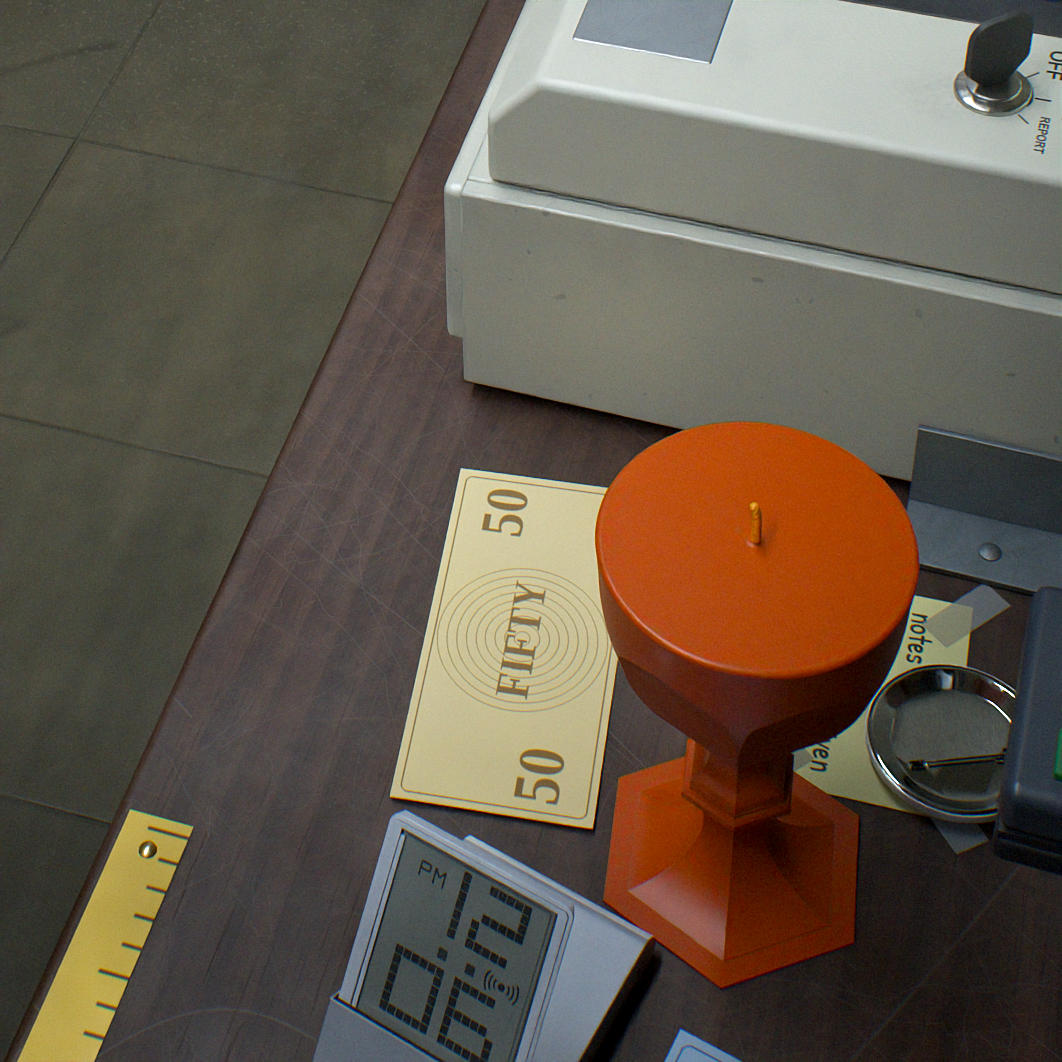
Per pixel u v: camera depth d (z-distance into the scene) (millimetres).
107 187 2449
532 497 964
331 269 2355
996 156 863
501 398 1003
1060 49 901
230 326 2308
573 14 926
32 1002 828
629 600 741
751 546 754
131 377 2268
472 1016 766
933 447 936
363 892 850
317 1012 820
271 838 865
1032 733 772
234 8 2638
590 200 931
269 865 858
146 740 1993
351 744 890
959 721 884
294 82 2550
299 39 2598
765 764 810
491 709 897
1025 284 887
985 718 884
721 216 911
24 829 1941
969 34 909
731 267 917
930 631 916
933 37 909
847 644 728
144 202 2431
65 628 2073
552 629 921
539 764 880
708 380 956
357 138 2485
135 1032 818
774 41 910
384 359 1020
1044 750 768
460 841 768
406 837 774
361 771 883
